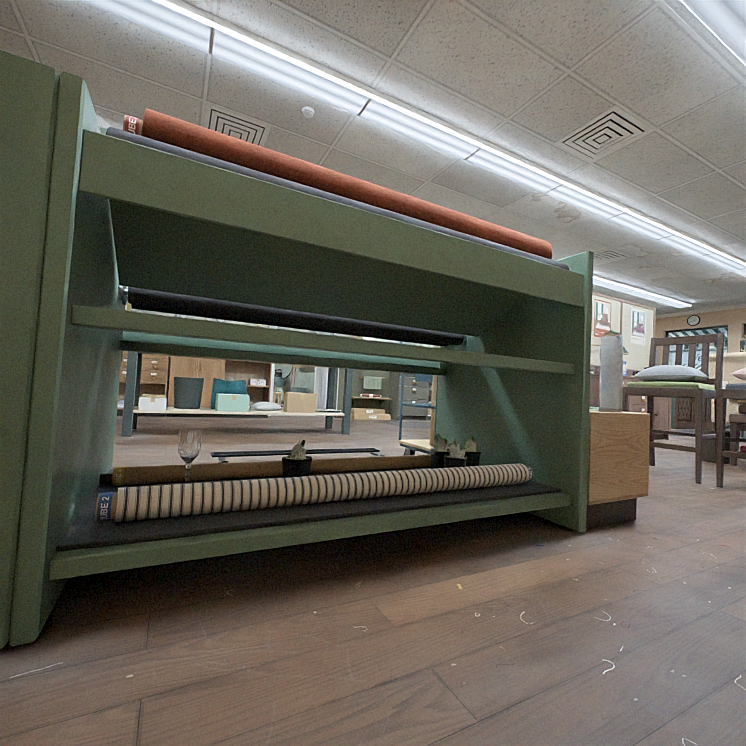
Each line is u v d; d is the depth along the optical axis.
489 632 0.810
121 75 3.175
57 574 0.742
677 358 2.961
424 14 2.525
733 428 3.313
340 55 2.874
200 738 0.536
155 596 0.879
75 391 0.840
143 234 1.084
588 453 1.470
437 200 4.968
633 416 1.599
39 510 0.700
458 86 3.106
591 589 1.017
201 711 0.580
